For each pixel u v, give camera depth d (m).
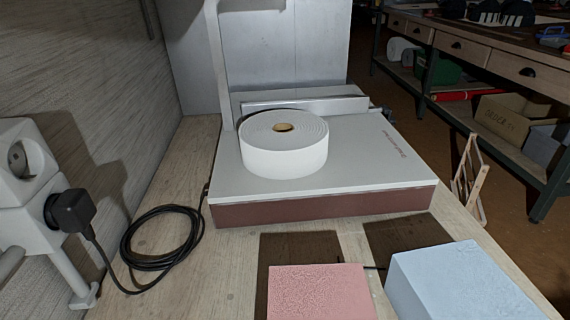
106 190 0.490
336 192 0.497
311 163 0.515
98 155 0.475
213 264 0.472
